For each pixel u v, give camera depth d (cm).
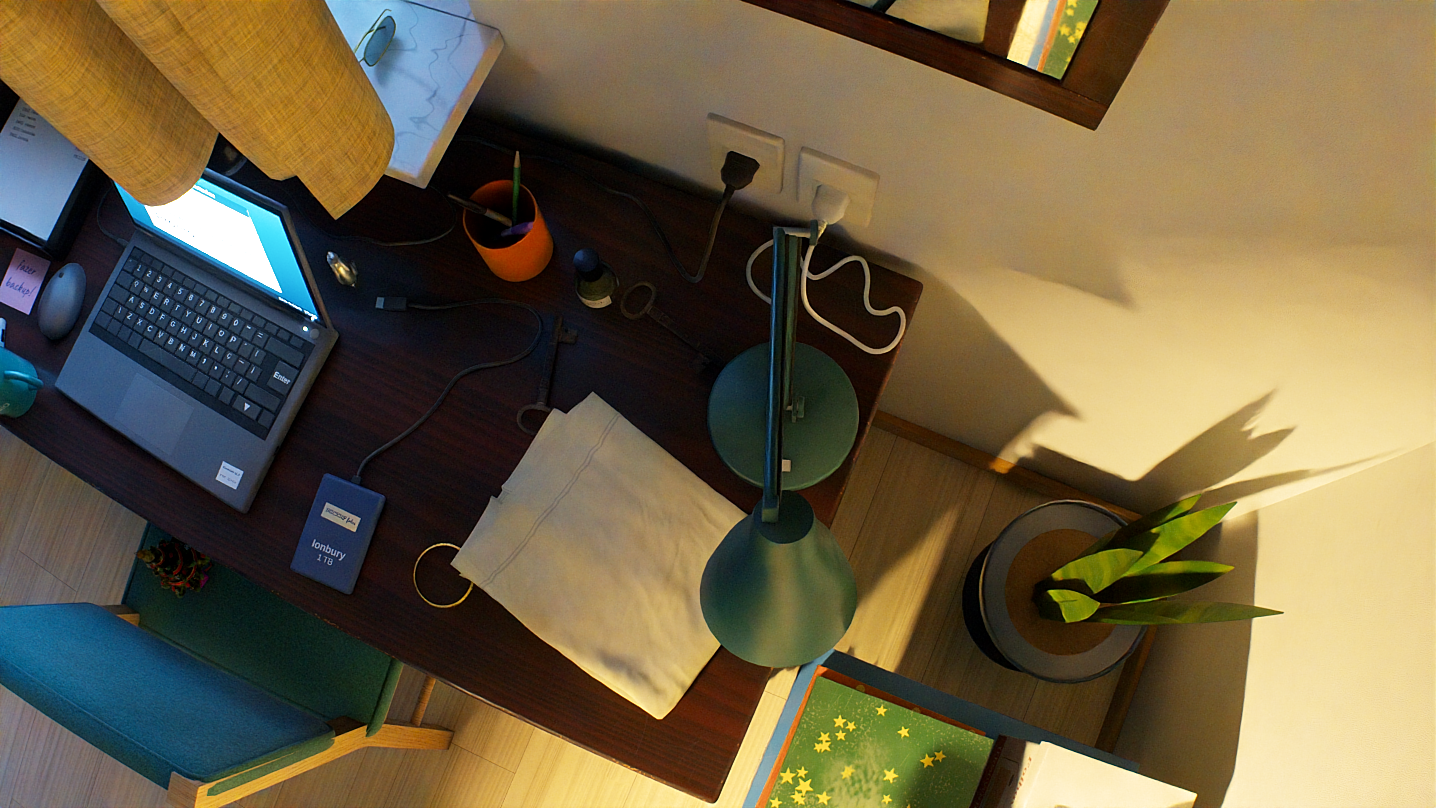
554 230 122.0
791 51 89.5
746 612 83.7
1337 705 102.1
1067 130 83.1
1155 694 161.6
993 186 97.0
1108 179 87.1
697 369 116.9
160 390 116.4
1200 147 76.7
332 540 112.0
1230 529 158.3
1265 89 66.6
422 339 119.1
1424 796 77.2
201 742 99.2
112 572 187.6
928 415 176.5
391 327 119.6
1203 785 128.1
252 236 105.9
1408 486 104.9
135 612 137.8
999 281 116.0
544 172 123.9
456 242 122.0
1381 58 57.6
